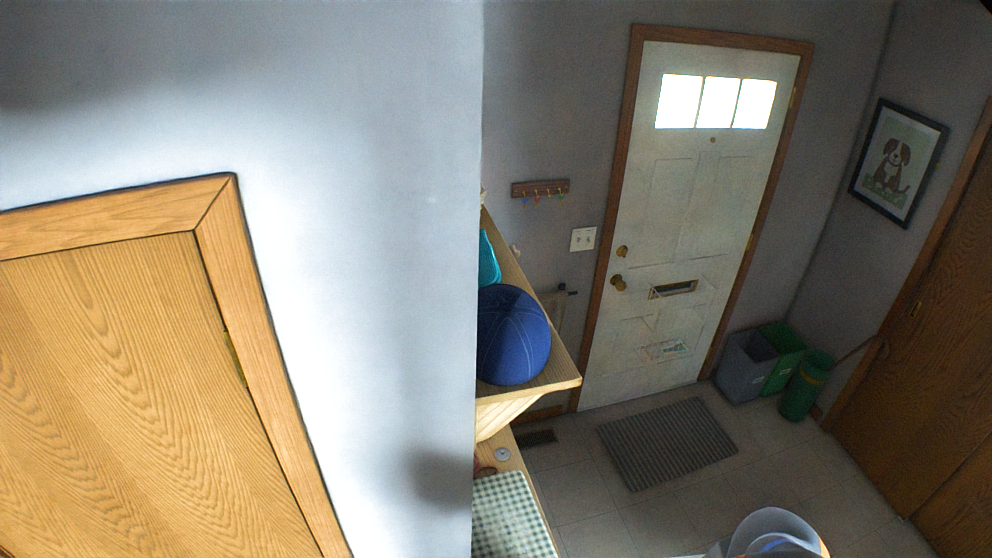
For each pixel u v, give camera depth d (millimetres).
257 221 549
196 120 467
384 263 624
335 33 458
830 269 2542
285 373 672
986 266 1639
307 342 663
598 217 2114
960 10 1528
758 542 836
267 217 549
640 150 1976
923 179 1873
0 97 386
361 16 455
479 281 1099
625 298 2436
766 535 854
